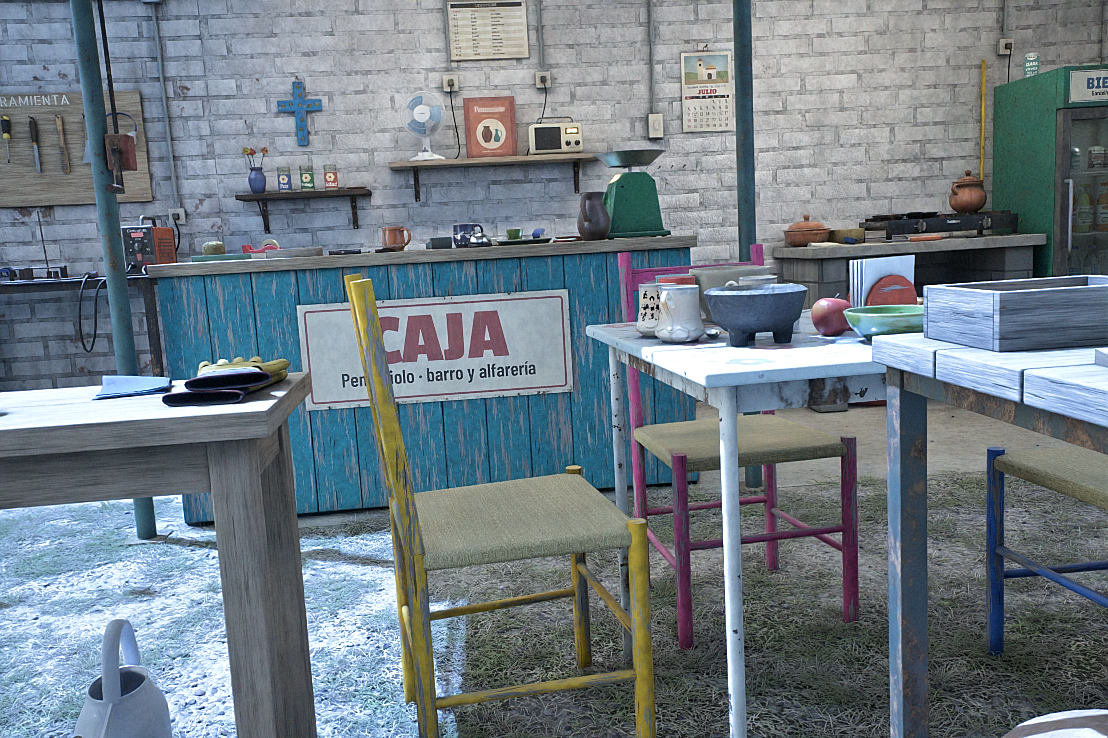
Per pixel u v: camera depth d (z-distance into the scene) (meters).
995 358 0.896
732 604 1.332
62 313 4.588
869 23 4.811
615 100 4.732
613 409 1.956
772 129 4.834
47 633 2.353
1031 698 1.781
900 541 1.114
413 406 3.218
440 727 1.771
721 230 4.873
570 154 4.542
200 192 4.581
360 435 3.213
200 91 4.520
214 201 4.592
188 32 4.480
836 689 1.843
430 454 3.247
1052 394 0.789
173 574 2.751
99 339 4.622
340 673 2.046
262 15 4.505
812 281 4.502
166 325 3.098
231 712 1.904
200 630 2.328
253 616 1.397
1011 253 4.516
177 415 1.313
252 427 1.320
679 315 1.551
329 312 3.141
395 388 3.198
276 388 1.520
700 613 2.254
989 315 0.943
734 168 4.840
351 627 2.289
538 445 3.283
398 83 4.609
